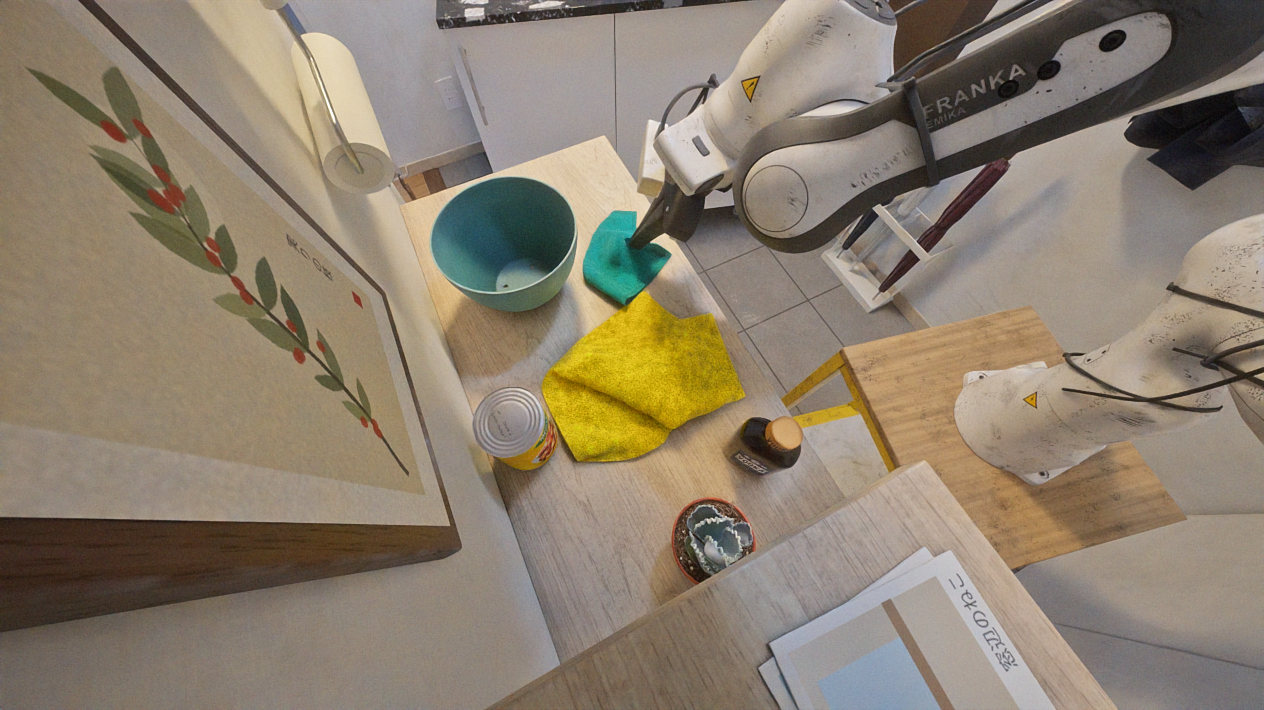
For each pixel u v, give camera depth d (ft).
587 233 2.171
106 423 0.318
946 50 1.009
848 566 0.654
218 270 0.516
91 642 0.303
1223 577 2.751
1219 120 2.408
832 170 0.917
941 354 2.384
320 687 0.471
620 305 1.998
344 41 4.619
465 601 0.926
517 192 1.869
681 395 1.691
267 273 0.618
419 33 4.860
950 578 0.638
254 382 0.491
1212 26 0.592
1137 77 0.646
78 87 0.433
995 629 0.612
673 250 2.128
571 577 1.535
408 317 1.478
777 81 1.126
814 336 5.198
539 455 1.552
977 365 2.357
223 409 0.430
